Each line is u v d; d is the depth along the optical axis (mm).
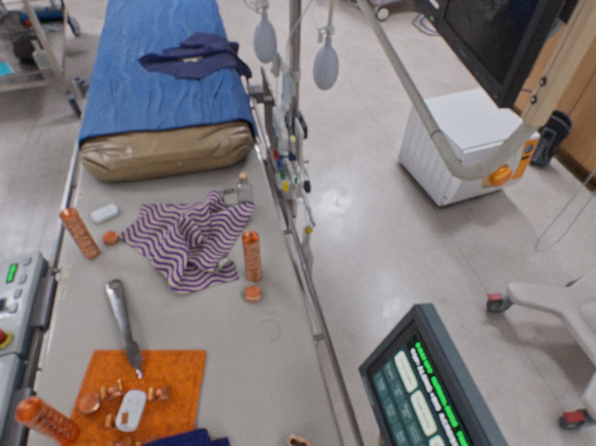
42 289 829
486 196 2203
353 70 3153
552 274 1855
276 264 870
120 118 1088
